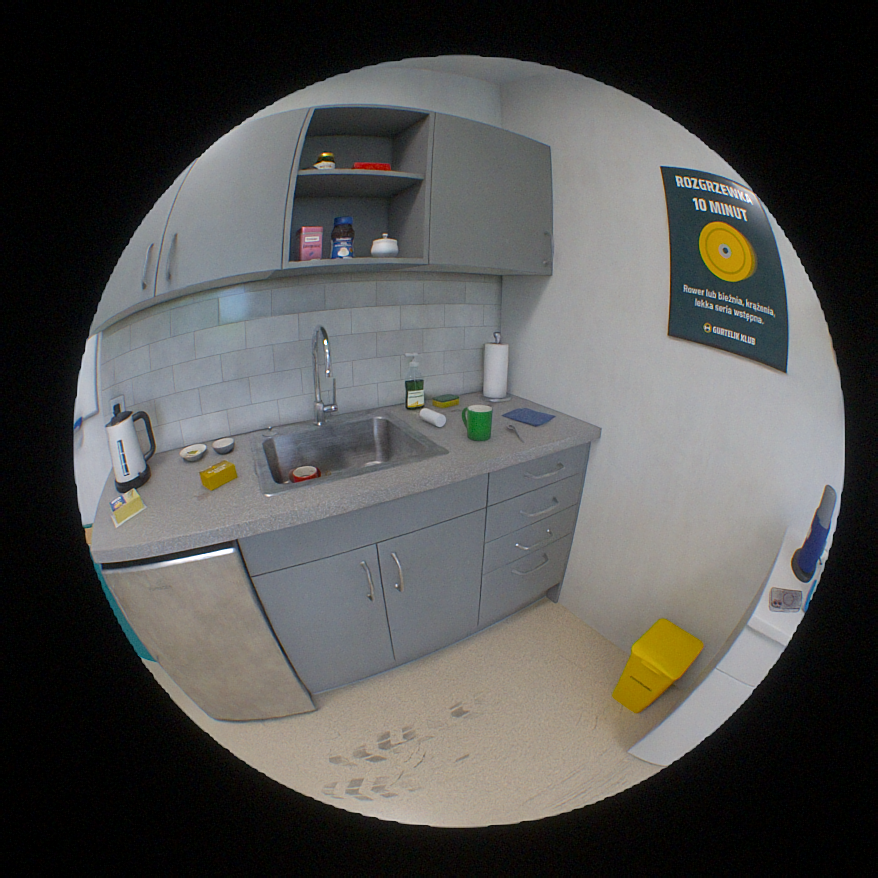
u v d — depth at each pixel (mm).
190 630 687
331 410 1315
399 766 863
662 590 1184
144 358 891
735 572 905
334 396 1315
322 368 1320
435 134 905
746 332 771
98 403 777
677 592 1124
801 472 671
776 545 758
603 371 1285
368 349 1397
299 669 981
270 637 845
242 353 1129
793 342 629
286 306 1164
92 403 737
